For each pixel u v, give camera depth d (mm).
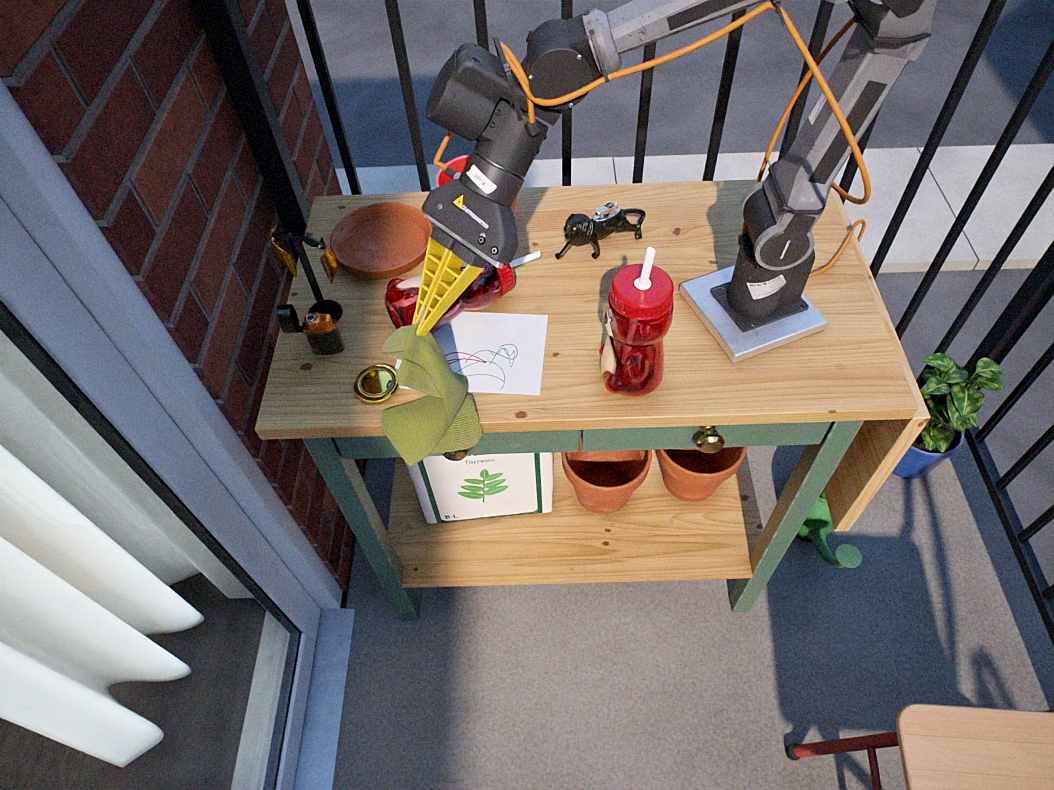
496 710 1344
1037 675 1340
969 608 1420
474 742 1313
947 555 1487
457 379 812
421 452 813
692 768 1274
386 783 1278
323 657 1408
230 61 929
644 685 1360
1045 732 878
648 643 1406
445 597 1477
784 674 1362
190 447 949
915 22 575
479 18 902
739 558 1291
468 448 839
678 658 1387
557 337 889
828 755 1277
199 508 968
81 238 677
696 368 852
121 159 729
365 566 1523
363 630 1443
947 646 1379
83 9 671
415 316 750
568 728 1321
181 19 861
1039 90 987
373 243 995
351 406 838
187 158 869
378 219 1024
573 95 618
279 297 1166
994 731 882
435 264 748
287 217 1139
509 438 908
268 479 1114
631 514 1351
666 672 1373
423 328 747
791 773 1262
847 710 1319
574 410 823
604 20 596
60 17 644
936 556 1487
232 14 890
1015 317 1357
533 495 1294
